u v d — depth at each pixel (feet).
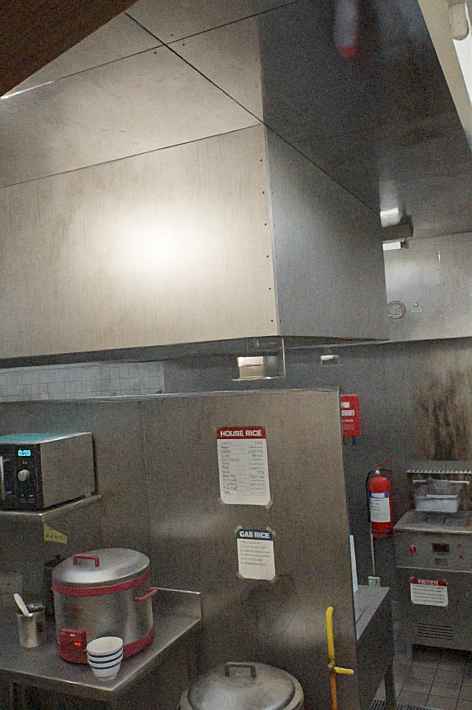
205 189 5.762
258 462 7.992
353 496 15.039
